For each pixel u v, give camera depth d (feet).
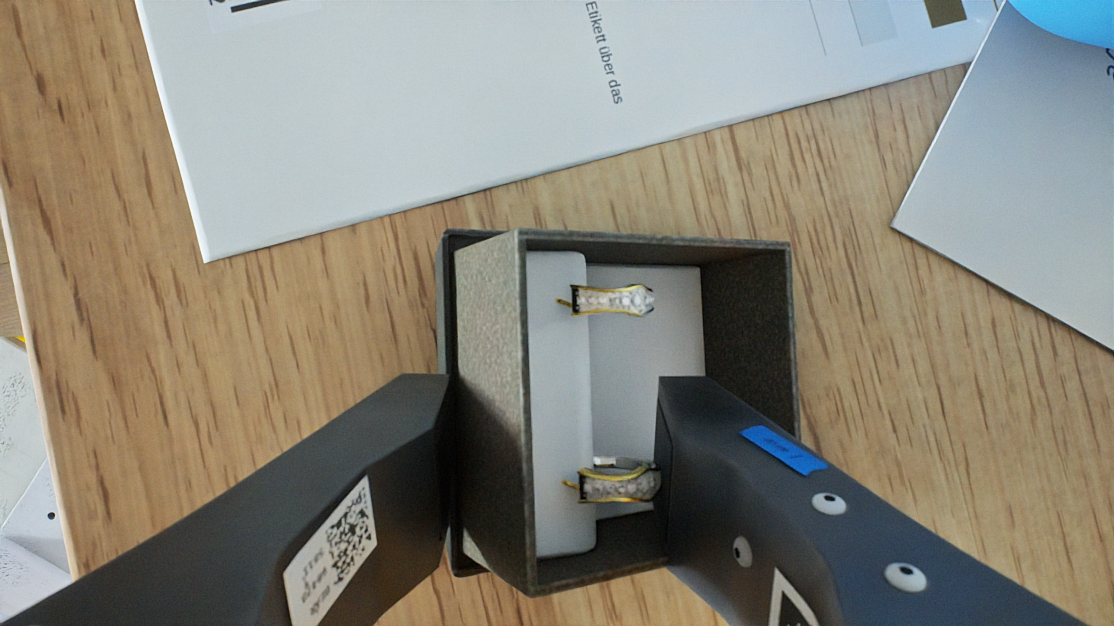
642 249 0.402
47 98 0.490
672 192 0.518
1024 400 0.528
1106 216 0.536
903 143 0.533
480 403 0.379
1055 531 0.524
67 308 0.482
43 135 0.488
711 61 0.525
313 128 0.501
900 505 0.517
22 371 1.679
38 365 0.479
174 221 0.491
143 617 0.223
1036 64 0.538
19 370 1.679
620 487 0.357
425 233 0.503
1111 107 0.541
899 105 0.534
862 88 0.531
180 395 0.485
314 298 0.495
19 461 1.667
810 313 0.520
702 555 0.345
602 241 0.363
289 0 0.504
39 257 0.483
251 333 0.490
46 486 1.637
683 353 0.476
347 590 0.304
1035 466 0.526
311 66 0.503
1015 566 0.520
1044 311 0.528
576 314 0.365
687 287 0.481
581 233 0.357
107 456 0.479
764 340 0.443
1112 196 0.537
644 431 0.456
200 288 0.490
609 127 0.516
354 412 0.359
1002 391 0.527
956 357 0.526
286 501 0.284
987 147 0.531
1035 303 0.527
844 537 0.267
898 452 0.519
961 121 0.531
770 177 0.524
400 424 0.348
